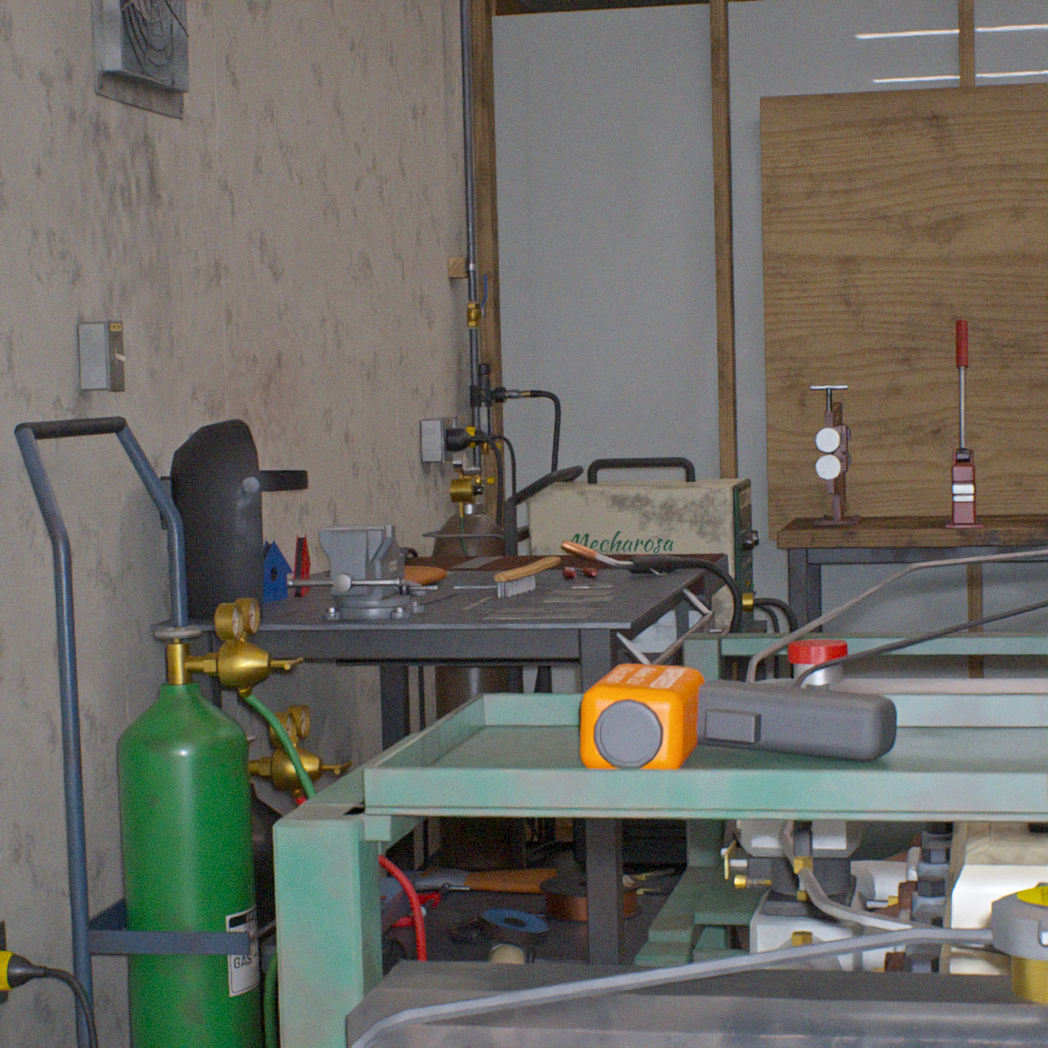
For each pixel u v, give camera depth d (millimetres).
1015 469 6018
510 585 3987
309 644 3674
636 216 6266
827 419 5576
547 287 6327
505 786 1062
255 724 4353
